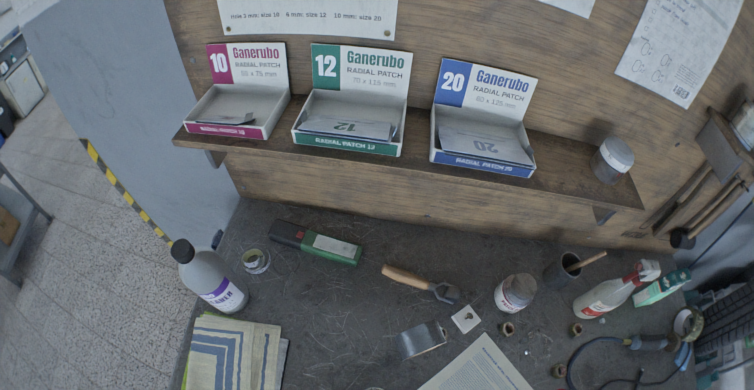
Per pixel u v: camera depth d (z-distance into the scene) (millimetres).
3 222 1041
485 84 394
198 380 452
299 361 528
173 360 1164
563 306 612
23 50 2221
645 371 476
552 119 428
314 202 727
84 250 1445
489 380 513
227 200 851
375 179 623
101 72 483
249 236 695
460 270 671
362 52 388
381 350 554
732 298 417
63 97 551
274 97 456
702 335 515
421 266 674
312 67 413
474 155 352
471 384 510
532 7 299
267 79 435
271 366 505
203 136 401
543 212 625
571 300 620
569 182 383
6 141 2153
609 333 558
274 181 682
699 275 870
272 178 673
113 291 1323
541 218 644
